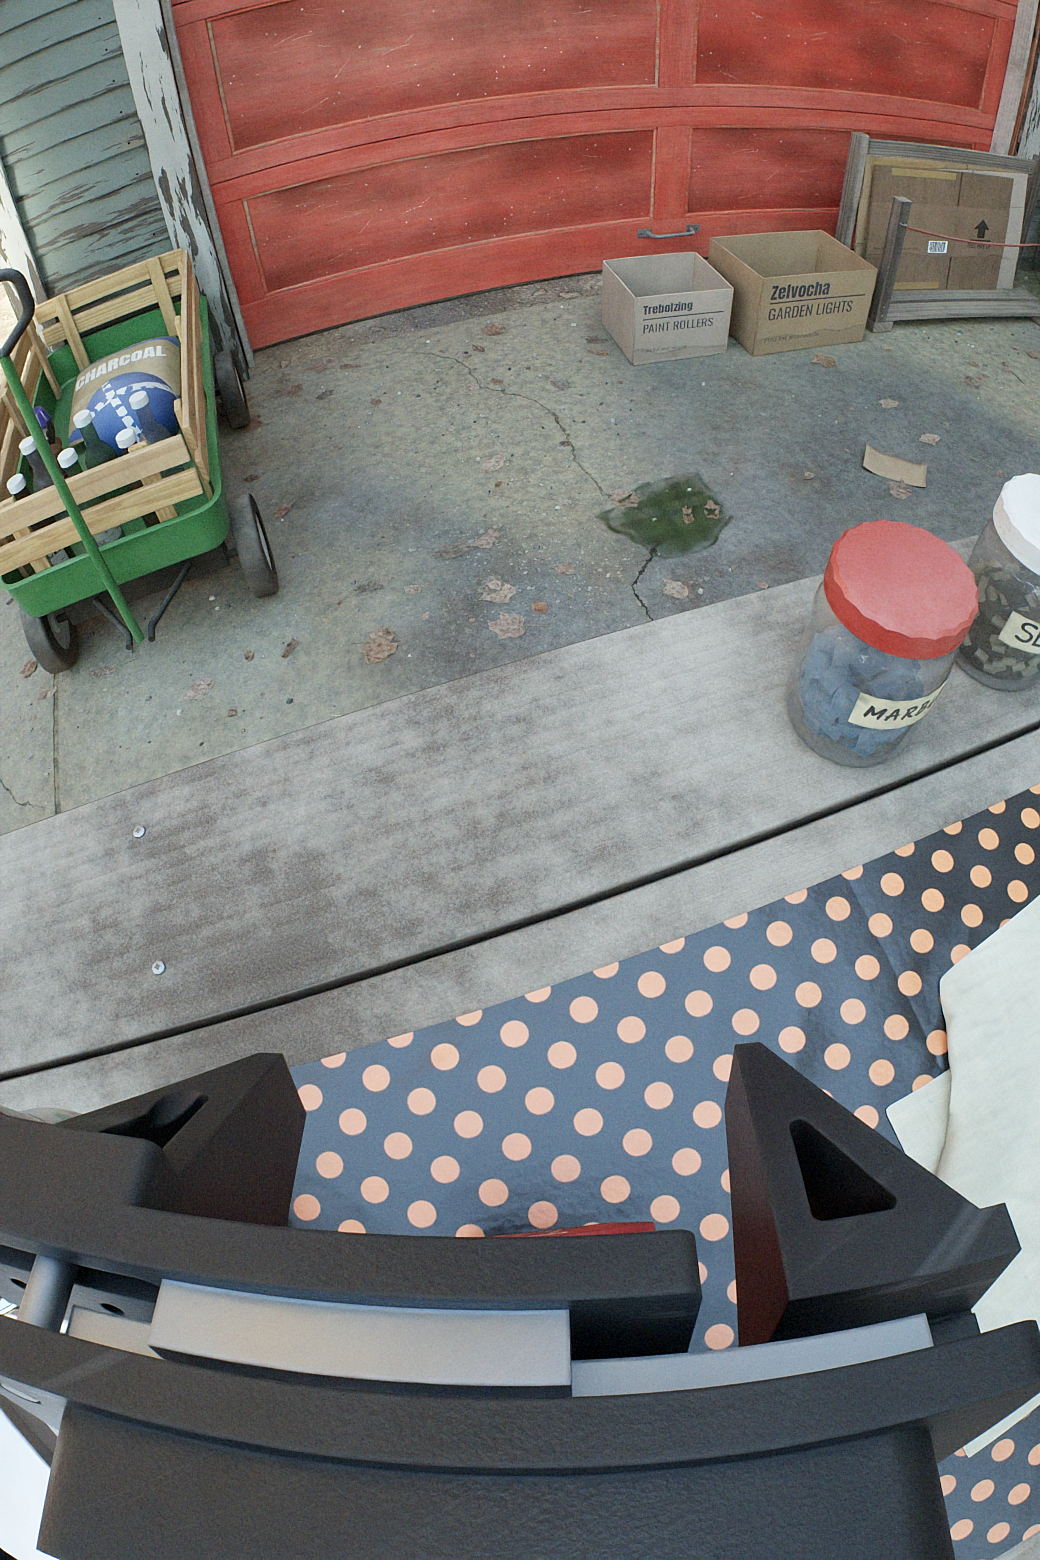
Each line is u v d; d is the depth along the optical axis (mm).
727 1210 327
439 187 1831
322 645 1507
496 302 2127
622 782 436
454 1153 343
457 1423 54
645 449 1769
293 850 419
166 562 1308
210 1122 97
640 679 469
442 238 1970
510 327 2052
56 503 1113
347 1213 328
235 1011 379
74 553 1348
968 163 1828
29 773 1382
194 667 1492
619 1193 333
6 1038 363
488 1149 344
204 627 1541
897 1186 97
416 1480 51
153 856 418
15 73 1020
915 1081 352
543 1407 55
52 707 1457
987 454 1796
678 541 1619
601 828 423
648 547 1614
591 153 1866
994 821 419
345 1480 50
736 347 1997
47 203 1335
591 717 456
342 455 1786
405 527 1656
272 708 1440
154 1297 70
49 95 1111
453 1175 338
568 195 1966
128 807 433
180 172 1416
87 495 1129
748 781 435
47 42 993
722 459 1752
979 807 424
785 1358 64
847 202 1884
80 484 1107
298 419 1870
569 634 1506
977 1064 344
